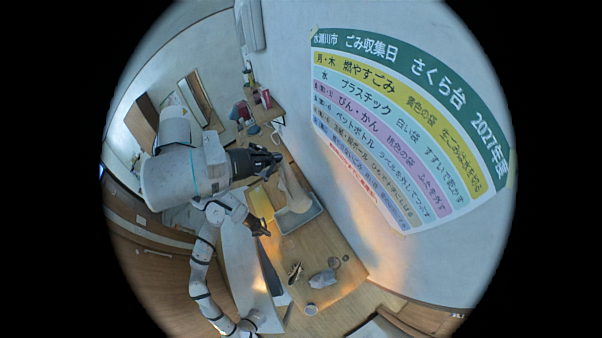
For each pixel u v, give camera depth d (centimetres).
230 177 22.3
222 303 68.4
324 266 58.1
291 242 65.8
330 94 25.5
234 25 70.5
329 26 12.9
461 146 5.9
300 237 67.5
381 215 27.8
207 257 34.6
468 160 5.2
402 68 9.1
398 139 15.8
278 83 51.2
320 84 26.4
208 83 119.1
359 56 13.5
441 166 9.8
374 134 20.2
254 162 27.6
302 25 17.0
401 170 17.5
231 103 174.5
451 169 8.2
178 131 15.0
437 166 10.5
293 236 67.7
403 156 16.1
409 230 19.1
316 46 19.1
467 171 5.6
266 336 61.2
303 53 24.2
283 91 50.6
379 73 12.7
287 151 101.0
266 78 65.3
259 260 73.1
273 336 63.0
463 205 6.5
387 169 20.7
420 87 8.4
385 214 25.9
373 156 23.0
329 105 28.0
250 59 83.9
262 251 115.1
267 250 62.7
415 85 8.9
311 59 23.3
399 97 12.1
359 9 6.5
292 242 65.7
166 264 33.5
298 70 31.0
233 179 23.0
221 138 210.1
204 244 36.1
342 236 67.1
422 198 14.5
